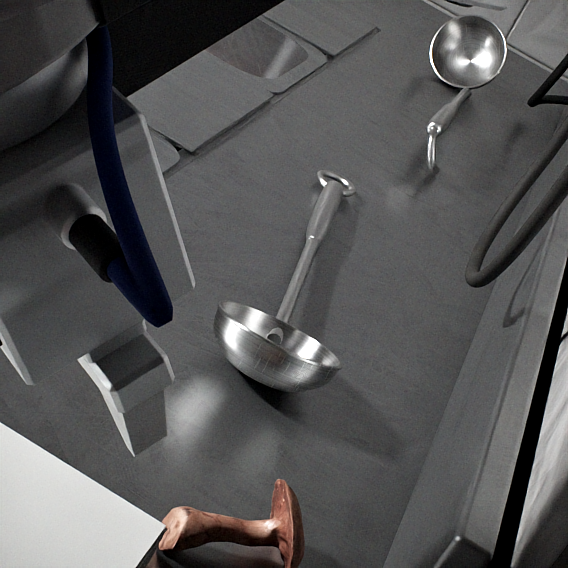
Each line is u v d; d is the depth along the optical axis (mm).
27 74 234
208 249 667
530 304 541
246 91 891
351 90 1026
